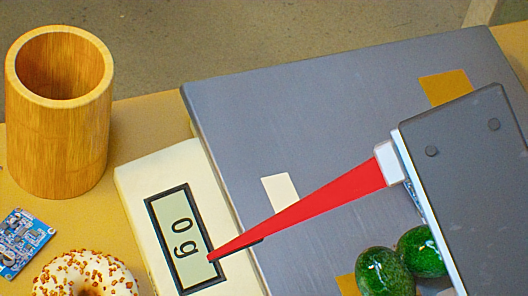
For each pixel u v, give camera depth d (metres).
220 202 1.165
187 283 1.124
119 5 2.561
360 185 0.724
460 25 2.662
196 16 2.573
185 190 1.173
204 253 1.137
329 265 1.121
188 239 1.146
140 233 1.157
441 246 0.725
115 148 1.236
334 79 1.245
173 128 1.259
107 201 1.200
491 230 0.710
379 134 1.213
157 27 2.542
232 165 1.168
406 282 1.072
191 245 1.143
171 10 2.573
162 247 1.145
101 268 1.115
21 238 1.156
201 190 1.172
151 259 1.143
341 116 1.219
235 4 2.607
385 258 1.071
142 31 2.530
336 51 2.572
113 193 1.206
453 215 0.711
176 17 2.564
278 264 1.114
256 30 2.574
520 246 0.709
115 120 1.255
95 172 1.190
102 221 1.186
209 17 2.576
